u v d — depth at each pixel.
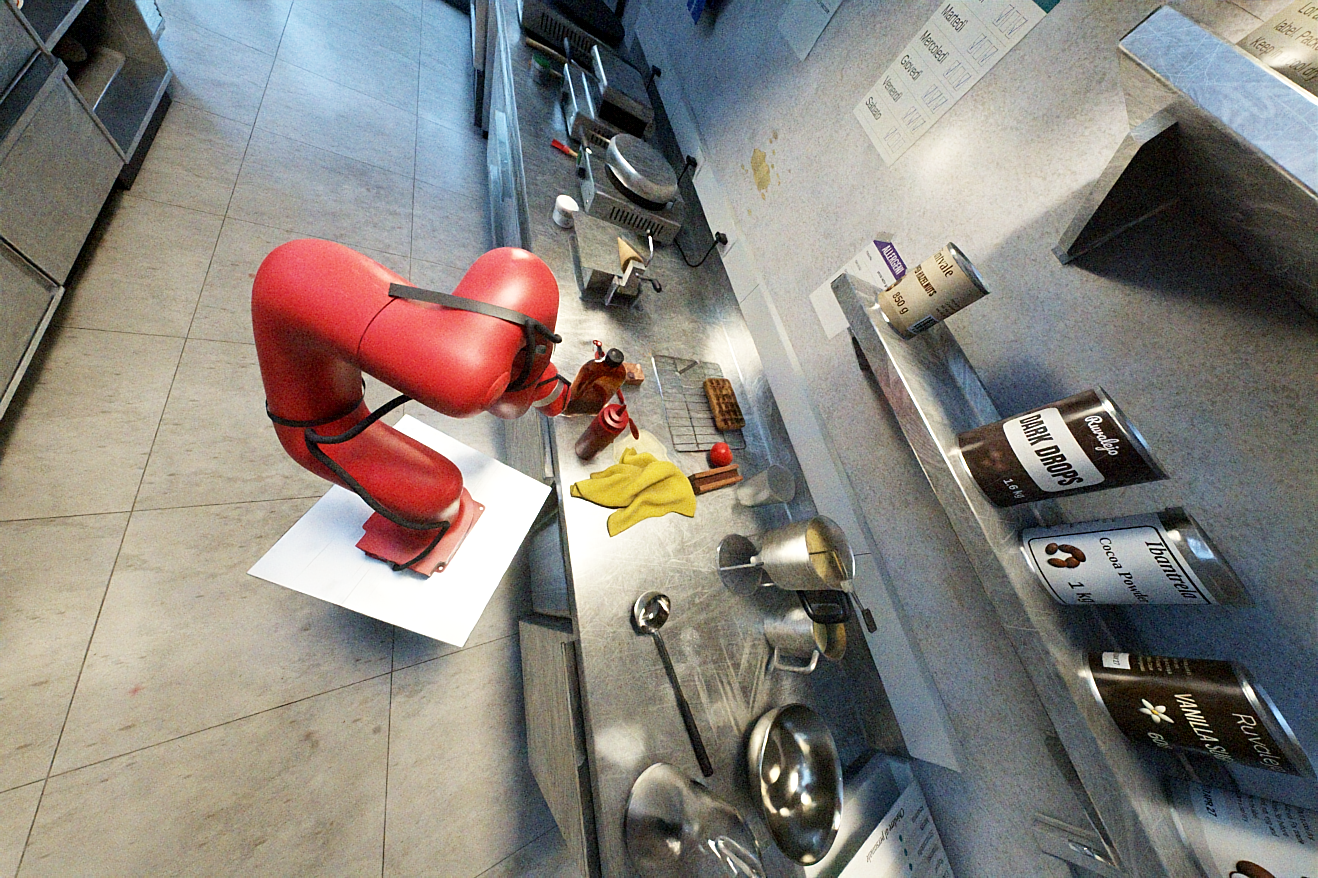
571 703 0.570
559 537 0.910
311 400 0.301
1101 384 0.513
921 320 0.554
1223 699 0.332
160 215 1.242
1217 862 0.342
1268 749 0.311
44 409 0.938
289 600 1.019
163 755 0.819
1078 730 0.369
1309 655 0.390
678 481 0.778
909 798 0.667
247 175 1.446
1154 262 0.474
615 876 0.477
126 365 1.048
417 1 2.534
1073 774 0.478
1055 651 0.392
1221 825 0.348
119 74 1.238
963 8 0.646
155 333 1.109
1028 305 0.577
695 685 0.639
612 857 0.483
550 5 1.293
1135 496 0.488
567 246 0.955
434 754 1.038
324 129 1.717
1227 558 0.430
